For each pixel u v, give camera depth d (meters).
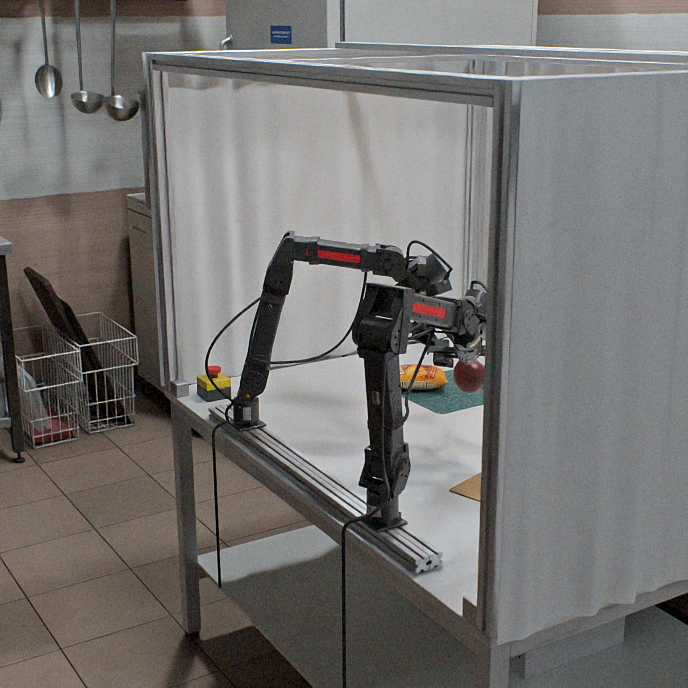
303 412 2.701
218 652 2.991
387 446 1.985
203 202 2.821
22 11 4.454
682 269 1.709
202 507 3.873
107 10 4.636
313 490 2.228
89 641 3.047
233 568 2.970
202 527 3.721
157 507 3.875
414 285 2.410
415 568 1.913
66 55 4.591
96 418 4.735
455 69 3.121
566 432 1.668
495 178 1.530
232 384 2.909
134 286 4.852
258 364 2.471
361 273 3.129
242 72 2.181
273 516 3.800
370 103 2.985
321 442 2.511
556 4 3.870
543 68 2.925
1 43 4.441
